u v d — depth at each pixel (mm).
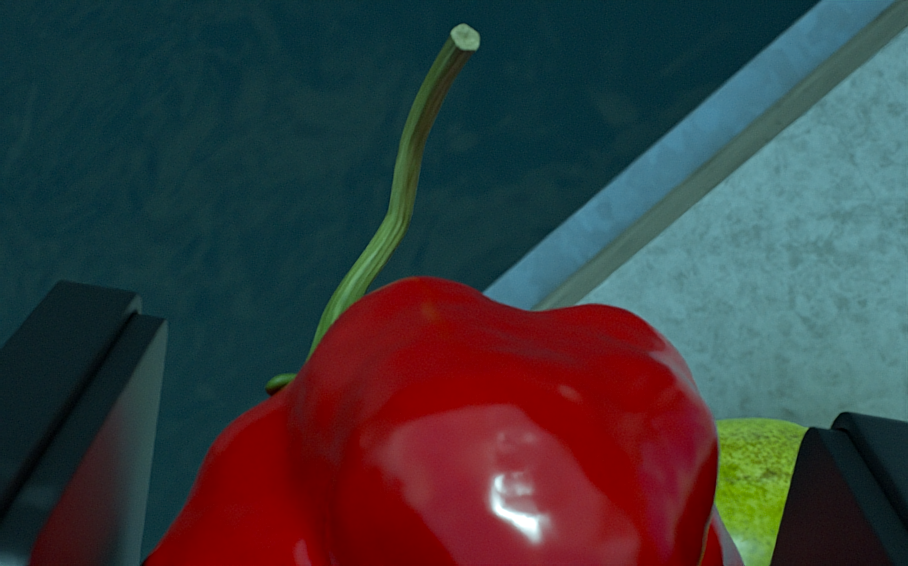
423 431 86
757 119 1047
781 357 376
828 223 369
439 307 98
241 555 94
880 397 368
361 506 87
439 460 85
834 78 1023
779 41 1200
